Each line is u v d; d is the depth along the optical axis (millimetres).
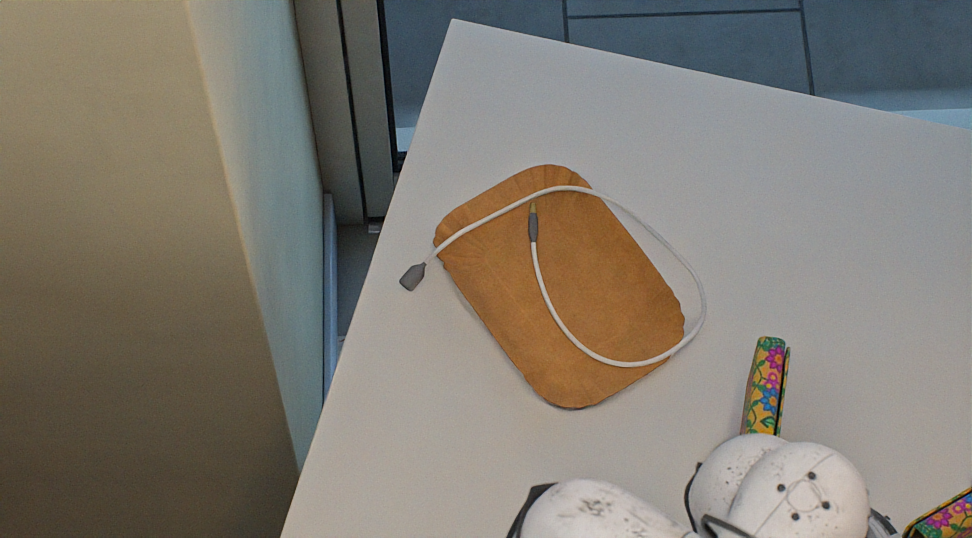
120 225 1747
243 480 2269
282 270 2134
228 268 1823
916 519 1608
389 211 1846
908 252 1823
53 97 1566
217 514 2358
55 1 1455
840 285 1808
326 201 2781
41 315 1892
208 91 1569
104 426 2123
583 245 1828
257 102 1935
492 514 1711
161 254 1796
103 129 1609
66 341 1943
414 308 1801
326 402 1759
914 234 1832
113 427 2127
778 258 1821
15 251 1781
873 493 1718
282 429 2147
